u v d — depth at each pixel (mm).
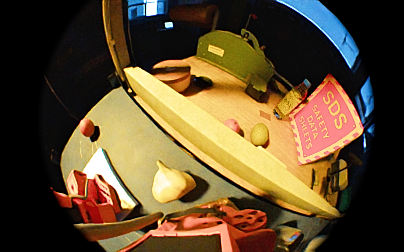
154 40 1768
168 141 189
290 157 266
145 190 128
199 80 352
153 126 199
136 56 1183
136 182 131
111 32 101
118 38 128
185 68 301
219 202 114
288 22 669
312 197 89
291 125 355
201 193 147
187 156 181
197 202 136
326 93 161
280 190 123
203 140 163
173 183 106
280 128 329
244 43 314
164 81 258
